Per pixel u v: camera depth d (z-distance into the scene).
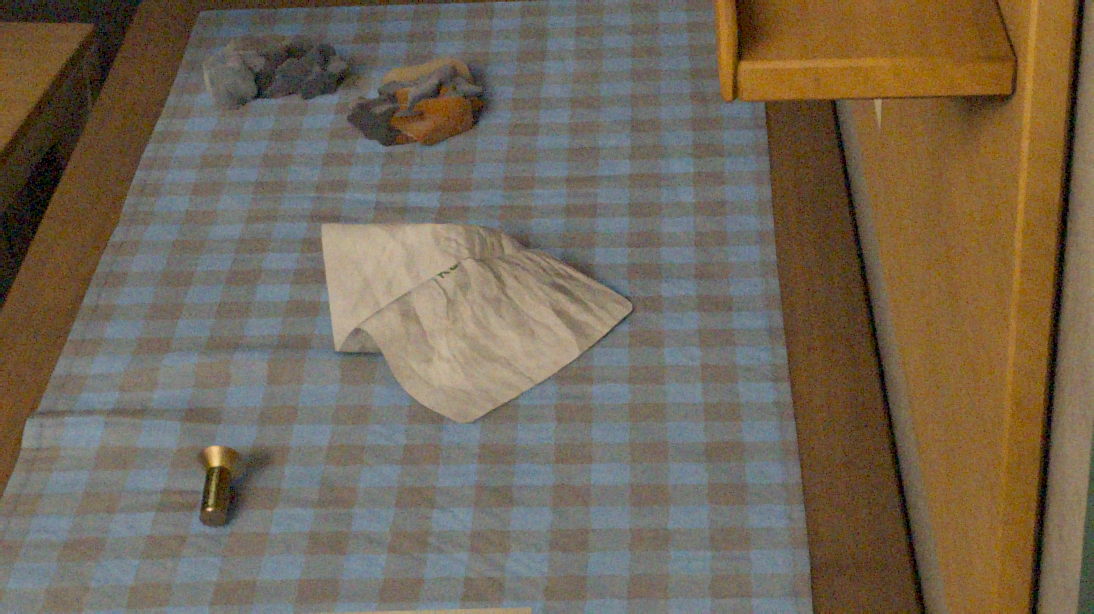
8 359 1.626
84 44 2.053
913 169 1.206
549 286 1.625
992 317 0.935
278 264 1.727
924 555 1.360
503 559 1.403
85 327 1.657
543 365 1.582
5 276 3.297
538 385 1.570
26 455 1.517
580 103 1.945
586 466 1.485
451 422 1.535
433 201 1.804
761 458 1.485
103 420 1.535
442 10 2.124
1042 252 0.873
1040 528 0.948
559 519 1.436
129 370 1.600
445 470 1.487
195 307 1.677
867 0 0.907
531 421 1.532
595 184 1.818
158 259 1.739
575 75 1.993
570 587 1.377
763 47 0.873
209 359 1.599
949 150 1.060
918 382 1.201
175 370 1.594
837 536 1.412
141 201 1.821
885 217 1.355
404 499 1.461
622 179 1.824
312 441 1.521
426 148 1.883
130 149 1.904
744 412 1.532
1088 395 0.838
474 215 1.782
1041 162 0.855
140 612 1.372
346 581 1.390
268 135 1.915
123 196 1.832
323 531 1.435
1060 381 0.895
